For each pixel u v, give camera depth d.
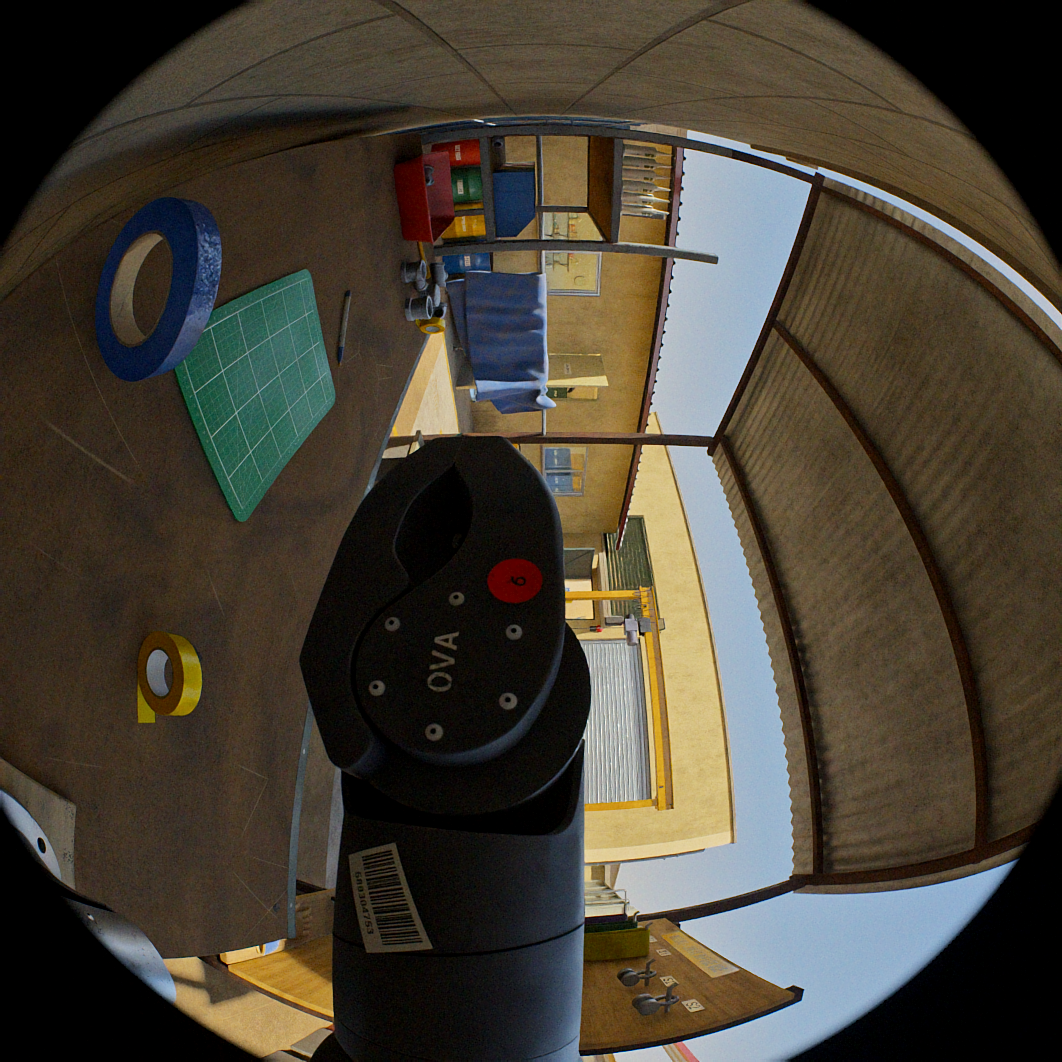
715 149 0.837
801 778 1.536
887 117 0.130
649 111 0.855
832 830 1.178
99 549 0.198
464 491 0.141
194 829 0.233
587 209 1.628
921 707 0.955
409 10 0.108
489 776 0.083
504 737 0.079
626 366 6.112
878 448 1.355
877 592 1.340
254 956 0.383
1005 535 0.677
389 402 0.865
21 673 0.100
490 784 0.082
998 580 0.699
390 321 0.828
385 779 0.082
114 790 0.157
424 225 0.801
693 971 0.520
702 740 6.508
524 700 0.083
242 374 0.373
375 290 0.725
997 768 0.473
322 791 1.787
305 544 0.540
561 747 0.087
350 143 0.476
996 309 0.564
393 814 0.111
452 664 0.089
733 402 2.534
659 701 5.187
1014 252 0.212
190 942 0.137
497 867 0.067
